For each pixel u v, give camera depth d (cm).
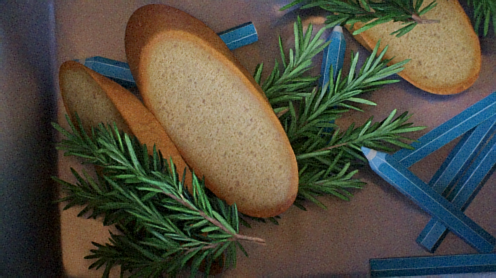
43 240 57.1
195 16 62.7
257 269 60.1
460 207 59.5
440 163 61.2
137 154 54.4
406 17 57.0
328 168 57.6
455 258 58.5
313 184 57.2
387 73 57.9
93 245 60.3
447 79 58.2
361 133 57.8
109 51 62.3
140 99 61.8
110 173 55.8
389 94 61.9
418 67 58.5
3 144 48.7
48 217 59.0
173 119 56.7
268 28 62.5
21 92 53.5
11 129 50.6
